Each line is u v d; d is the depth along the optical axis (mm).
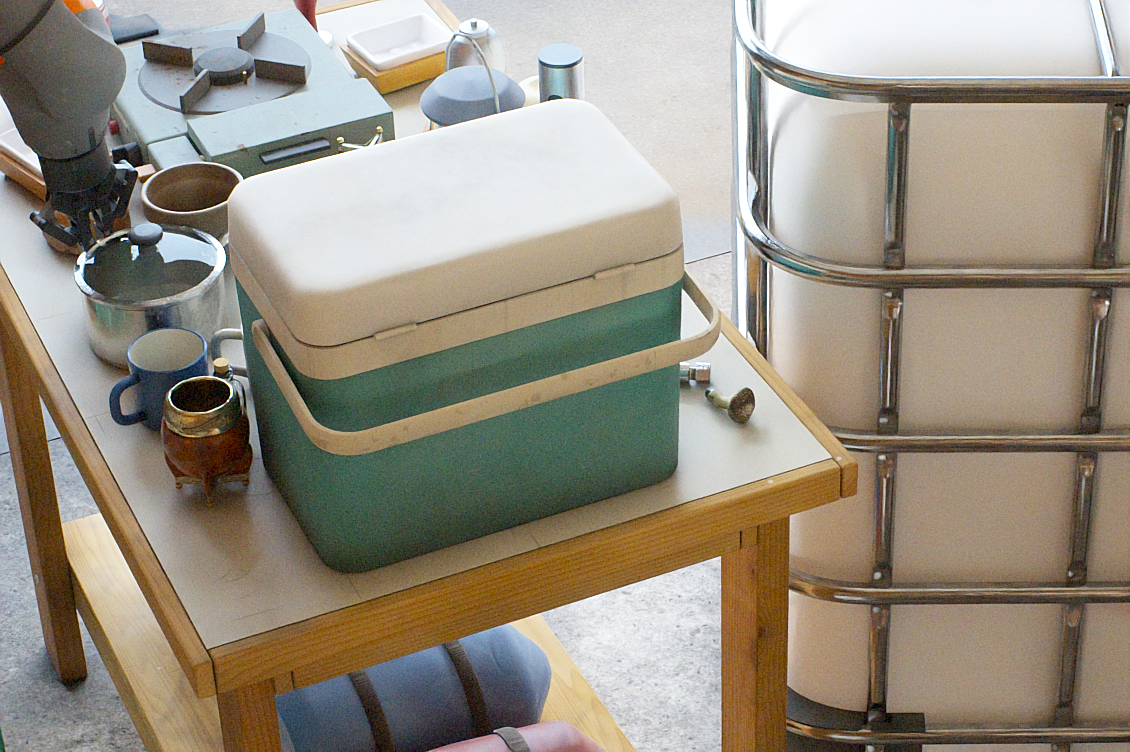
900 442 3078
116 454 2907
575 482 2803
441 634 2820
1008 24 2991
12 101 2910
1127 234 2963
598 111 2823
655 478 2848
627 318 2718
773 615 3014
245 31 3423
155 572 2750
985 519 3179
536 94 3194
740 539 2938
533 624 3690
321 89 3319
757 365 3018
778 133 3018
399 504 2718
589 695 3577
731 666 3116
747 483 2854
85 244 3120
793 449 2898
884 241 2953
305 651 2686
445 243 2626
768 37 3205
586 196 2689
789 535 2964
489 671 3367
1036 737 3319
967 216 2953
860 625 3274
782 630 3032
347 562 2735
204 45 3445
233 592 2725
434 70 3515
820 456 2888
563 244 2640
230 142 3223
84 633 3995
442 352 2641
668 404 2804
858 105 2933
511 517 2791
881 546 3172
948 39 2968
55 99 2861
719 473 2868
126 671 3624
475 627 2835
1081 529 3155
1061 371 3063
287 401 2629
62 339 3078
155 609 2740
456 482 2735
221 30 3473
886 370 3037
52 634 3862
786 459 2885
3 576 4100
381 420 2653
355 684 3317
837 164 2947
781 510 2866
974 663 3300
